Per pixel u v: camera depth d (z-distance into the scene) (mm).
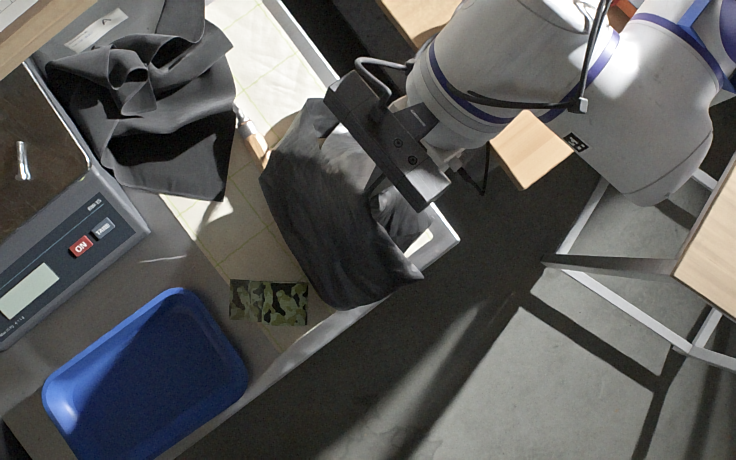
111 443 1064
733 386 1964
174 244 1072
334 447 1962
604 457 1961
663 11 696
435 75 730
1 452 1064
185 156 1071
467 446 1962
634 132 684
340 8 1761
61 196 999
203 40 1053
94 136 1030
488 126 743
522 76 690
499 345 1967
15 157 974
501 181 1974
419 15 1077
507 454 1962
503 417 1963
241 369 1037
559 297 1969
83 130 1039
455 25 715
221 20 1077
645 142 685
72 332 1069
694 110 696
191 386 1065
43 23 615
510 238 1972
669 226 1972
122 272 1071
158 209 1073
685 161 687
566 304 1969
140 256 1071
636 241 1971
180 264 1071
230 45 1057
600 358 1966
